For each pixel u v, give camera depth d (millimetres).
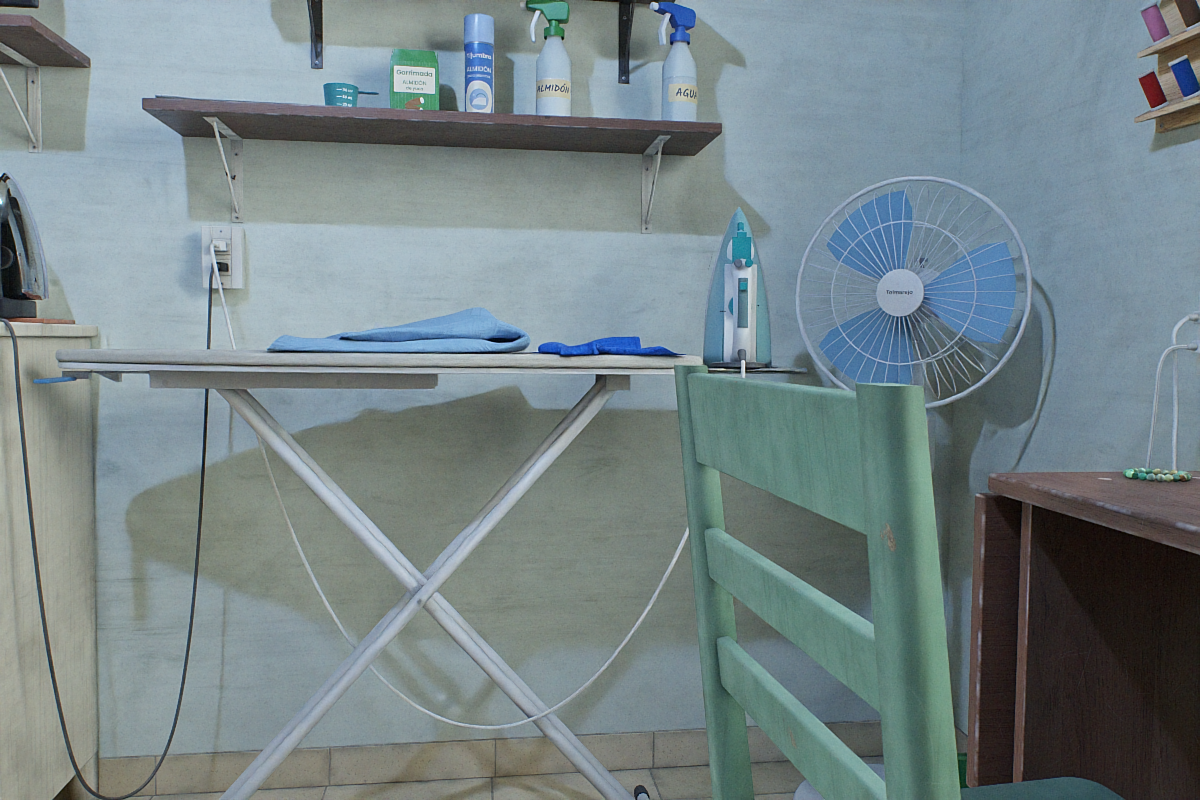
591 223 1920
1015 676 1069
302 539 1873
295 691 1886
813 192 1981
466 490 1913
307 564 1690
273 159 1827
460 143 1837
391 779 1916
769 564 715
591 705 1973
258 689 1876
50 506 1621
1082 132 1613
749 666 783
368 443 1881
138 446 1820
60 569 1660
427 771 1925
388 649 1908
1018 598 1065
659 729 1996
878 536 507
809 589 644
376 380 1530
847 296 2004
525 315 1911
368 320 1868
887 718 520
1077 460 1624
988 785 1072
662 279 1946
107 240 1793
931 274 1731
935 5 1997
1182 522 761
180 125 1705
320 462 1870
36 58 1711
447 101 1867
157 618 1842
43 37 1590
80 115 1775
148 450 1823
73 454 1712
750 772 873
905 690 496
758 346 1592
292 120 1656
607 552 1960
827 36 1968
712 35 1934
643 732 1986
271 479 1697
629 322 1941
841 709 2051
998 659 1065
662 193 1937
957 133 2019
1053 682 1029
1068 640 1029
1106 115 1552
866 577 2043
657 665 1988
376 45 1843
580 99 1903
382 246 1864
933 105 2008
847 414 533
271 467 1857
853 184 1992
